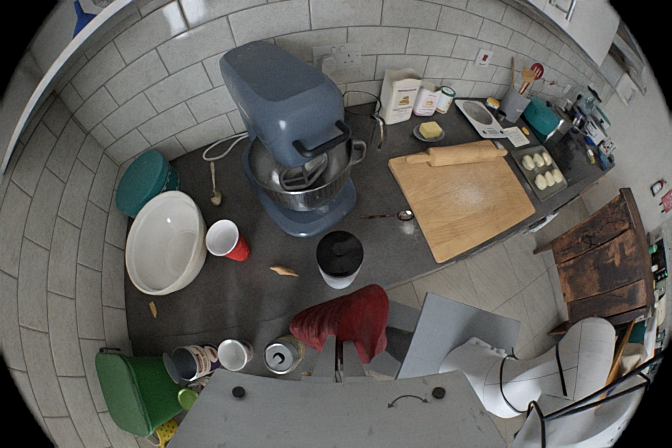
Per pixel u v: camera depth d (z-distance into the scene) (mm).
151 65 329
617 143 788
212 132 629
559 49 409
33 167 134
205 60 400
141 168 507
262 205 569
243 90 263
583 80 555
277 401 71
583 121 651
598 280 654
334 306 212
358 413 66
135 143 509
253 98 249
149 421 201
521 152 646
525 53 500
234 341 378
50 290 175
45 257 179
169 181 542
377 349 195
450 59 571
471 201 545
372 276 494
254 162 425
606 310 530
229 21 330
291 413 65
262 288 486
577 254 880
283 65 275
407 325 1246
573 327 153
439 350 430
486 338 430
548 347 1057
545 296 1238
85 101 266
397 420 60
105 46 188
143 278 403
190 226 527
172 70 377
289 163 311
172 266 493
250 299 476
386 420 61
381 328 204
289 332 447
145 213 449
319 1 346
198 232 408
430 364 419
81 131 317
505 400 193
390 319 1266
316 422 61
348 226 542
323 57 494
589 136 712
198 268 428
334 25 422
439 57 563
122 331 395
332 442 52
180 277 371
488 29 428
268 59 288
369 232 535
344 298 218
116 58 242
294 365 330
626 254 416
